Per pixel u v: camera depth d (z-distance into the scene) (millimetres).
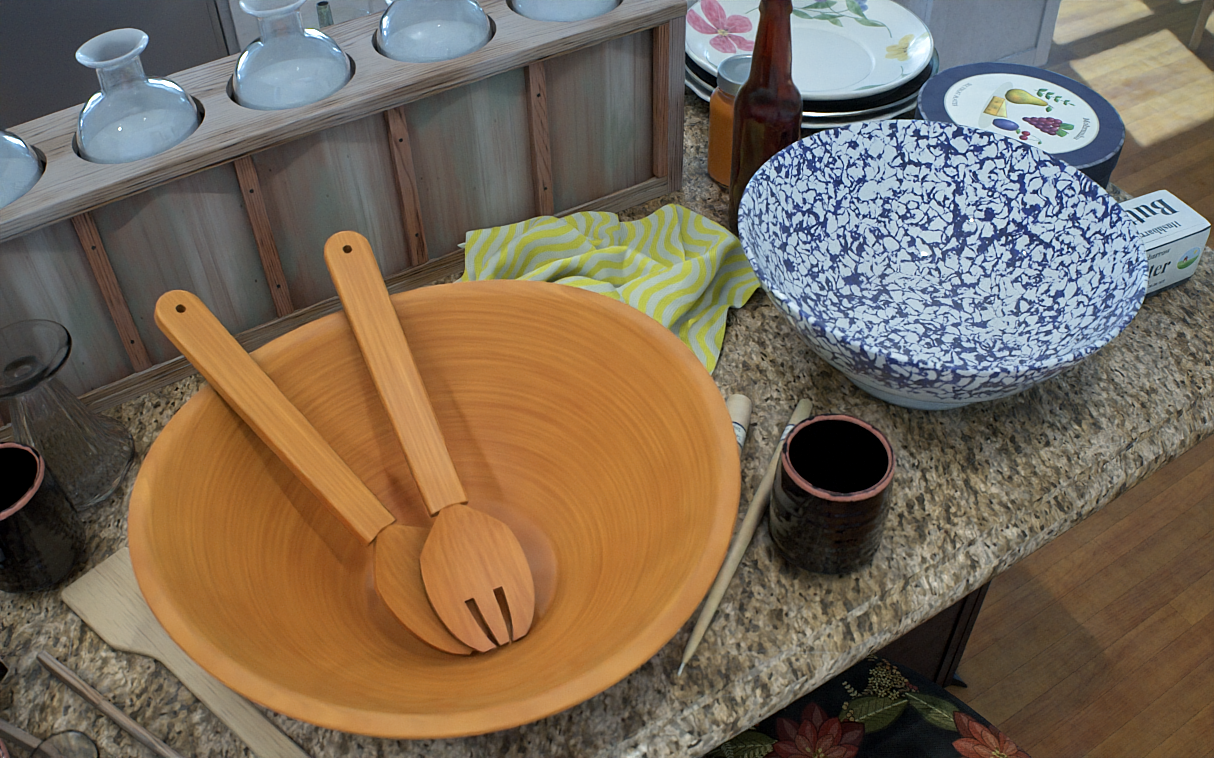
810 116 1088
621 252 919
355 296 742
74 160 779
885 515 695
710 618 701
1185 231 889
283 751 640
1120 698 1633
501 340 763
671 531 643
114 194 760
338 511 678
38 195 747
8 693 676
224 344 699
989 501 768
